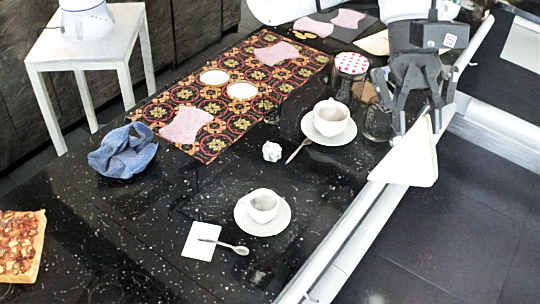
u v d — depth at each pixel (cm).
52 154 228.8
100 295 76.9
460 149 247.9
